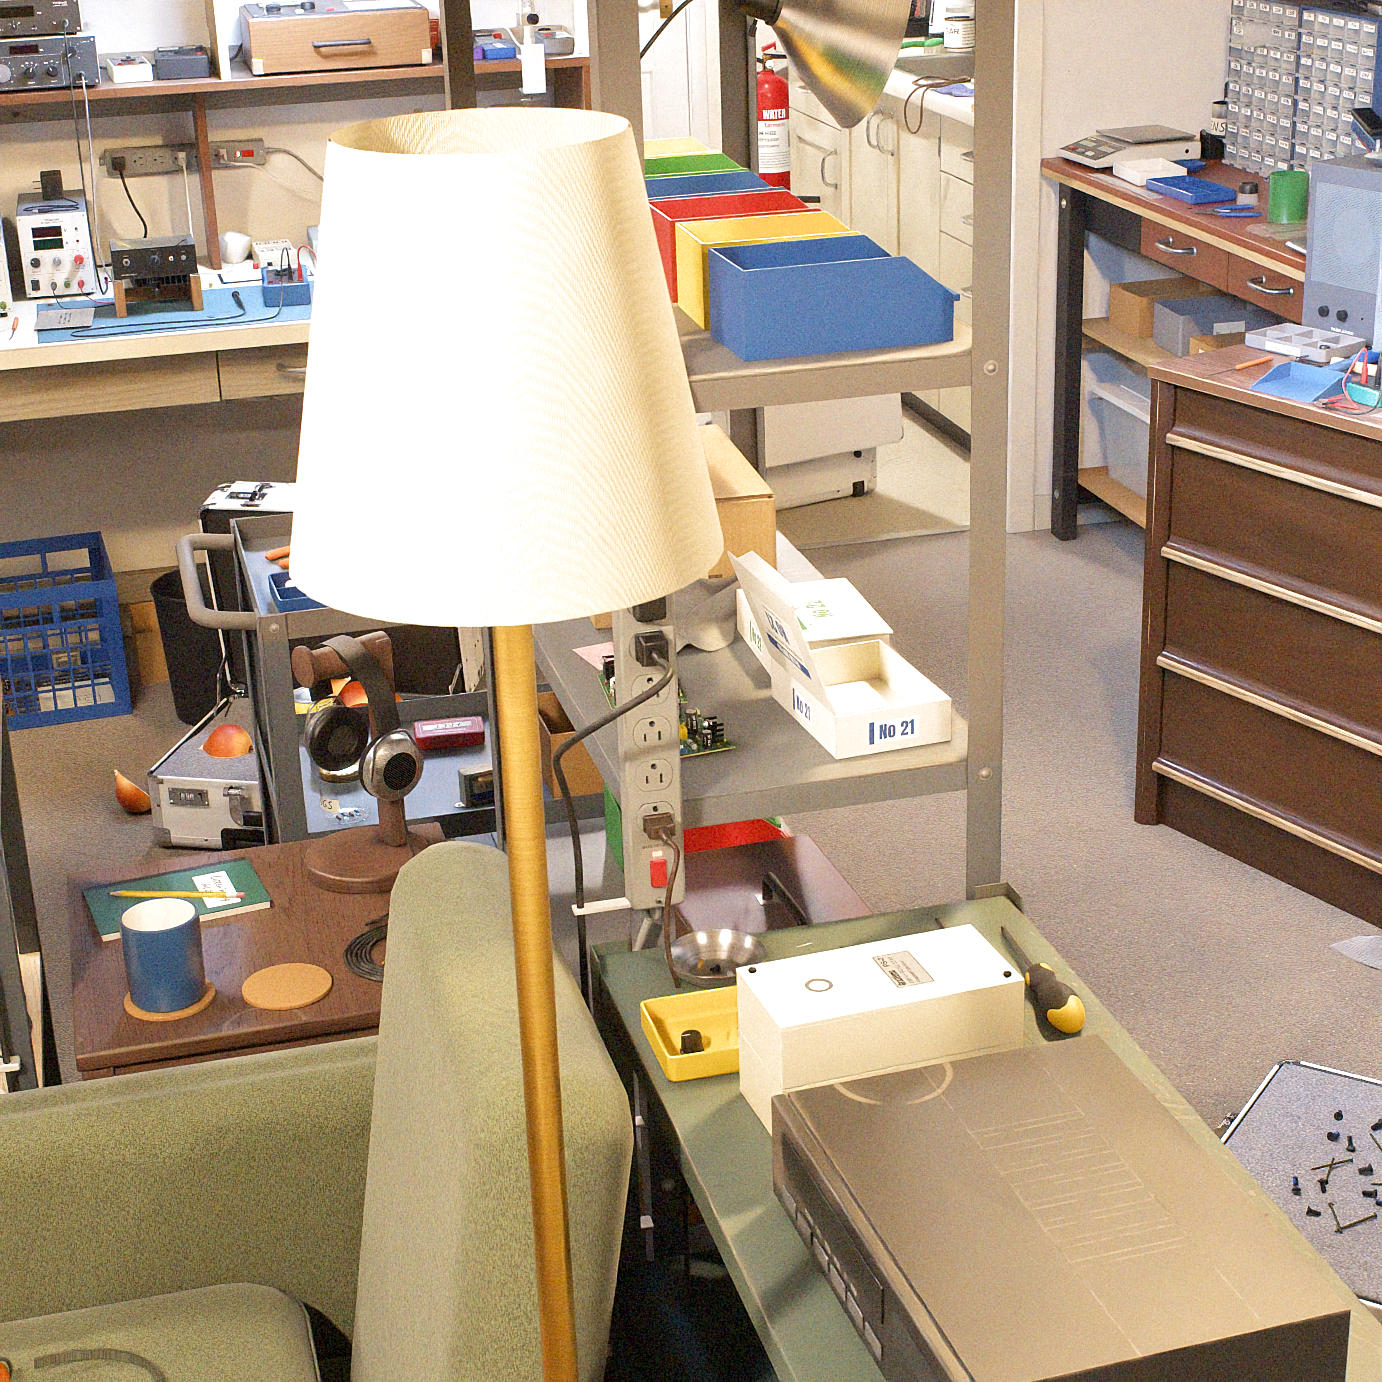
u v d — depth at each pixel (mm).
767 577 2220
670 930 2176
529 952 1351
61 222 4505
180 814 4104
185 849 4140
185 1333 2199
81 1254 2254
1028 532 5594
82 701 4772
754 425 2878
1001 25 1955
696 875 2596
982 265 2024
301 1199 2293
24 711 4751
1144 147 5113
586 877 2855
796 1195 1713
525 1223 1755
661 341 1197
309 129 4873
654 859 2111
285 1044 2473
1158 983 3589
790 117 7151
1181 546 3878
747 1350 2140
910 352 2056
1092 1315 1492
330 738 2766
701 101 7575
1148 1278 1525
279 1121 2263
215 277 4687
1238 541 3776
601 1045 1866
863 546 5540
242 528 3223
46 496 5001
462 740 3282
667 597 2025
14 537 5014
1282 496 3673
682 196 2352
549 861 2898
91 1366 2160
